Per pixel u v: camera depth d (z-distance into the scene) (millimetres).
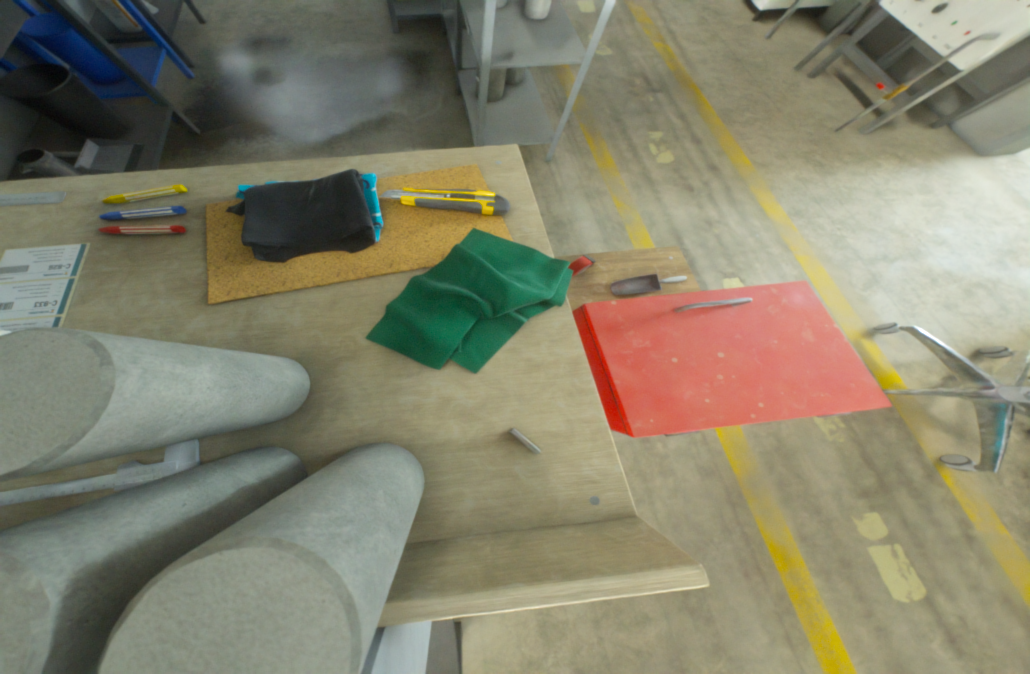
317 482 189
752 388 435
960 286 1307
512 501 293
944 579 936
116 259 394
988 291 1298
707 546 968
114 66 1385
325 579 115
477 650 878
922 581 934
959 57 1294
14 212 423
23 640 109
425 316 353
